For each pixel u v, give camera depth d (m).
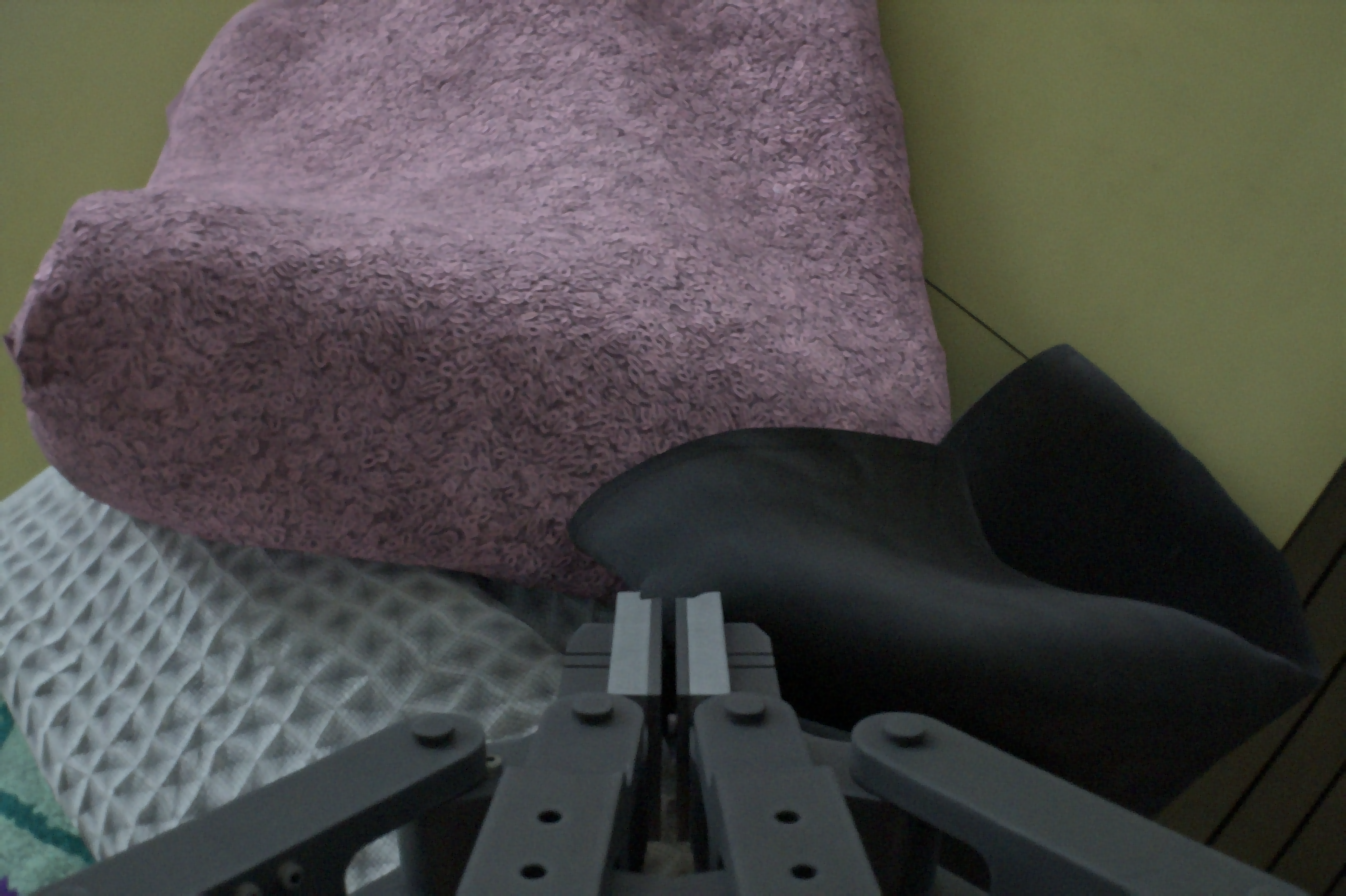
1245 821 1.097
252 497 0.201
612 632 0.175
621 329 0.218
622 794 0.117
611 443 0.214
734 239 0.265
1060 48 0.309
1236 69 0.301
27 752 0.230
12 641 0.222
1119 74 0.305
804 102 0.303
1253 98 0.298
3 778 0.228
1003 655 0.205
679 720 0.148
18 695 0.216
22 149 0.351
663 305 0.227
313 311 0.197
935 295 0.295
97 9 0.362
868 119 0.300
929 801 0.124
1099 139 0.300
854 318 0.264
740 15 0.314
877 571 0.211
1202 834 1.100
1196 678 0.225
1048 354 0.269
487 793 0.132
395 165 0.280
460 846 0.132
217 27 0.351
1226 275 0.286
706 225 0.262
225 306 0.193
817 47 0.307
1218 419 0.277
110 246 0.190
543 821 0.111
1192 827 1.104
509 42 0.307
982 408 0.258
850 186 0.293
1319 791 1.092
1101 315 0.288
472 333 0.206
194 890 0.103
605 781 0.116
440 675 0.201
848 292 0.272
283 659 0.205
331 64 0.311
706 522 0.197
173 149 0.293
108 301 0.187
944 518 0.249
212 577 0.220
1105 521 0.270
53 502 0.257
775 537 0.204
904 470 0.242
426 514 0.206
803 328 0.247
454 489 0.206
